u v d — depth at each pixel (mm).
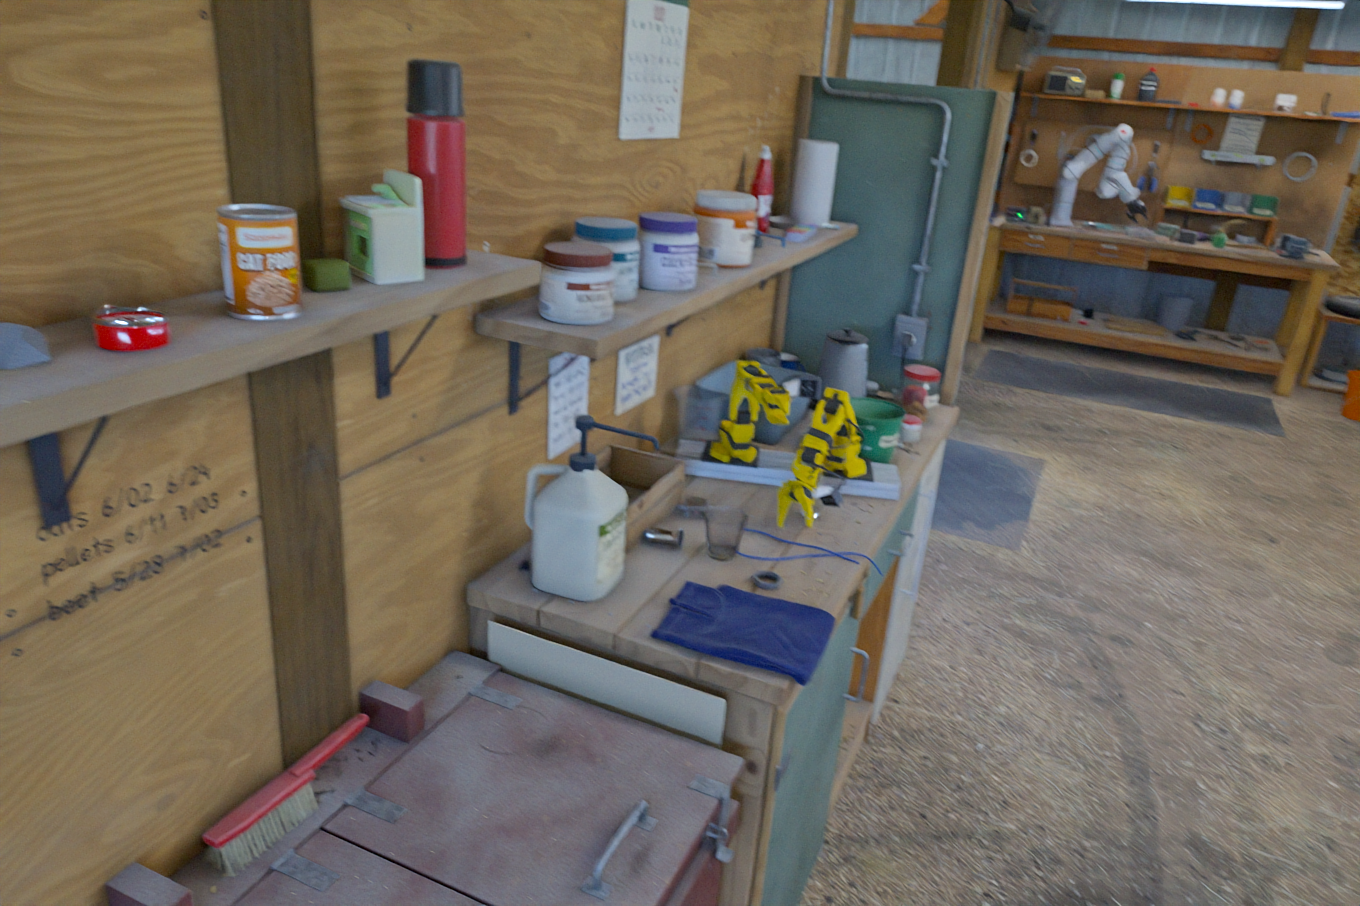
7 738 1037
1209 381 6855
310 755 1414
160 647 1192
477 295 1311
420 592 1669
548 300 1617
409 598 1643
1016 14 5752
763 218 2596
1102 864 2508
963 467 4980
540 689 1713
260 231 1010
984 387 6323
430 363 1554
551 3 1642
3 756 1037
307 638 1431
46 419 802
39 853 1103
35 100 922
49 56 925
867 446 2445
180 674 1229
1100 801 2726
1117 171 6871
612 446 2210
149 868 1255
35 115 925
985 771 2807
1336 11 6560
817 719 1906
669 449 2485
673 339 2434
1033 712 3087
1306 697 3288
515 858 1355
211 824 1338
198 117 1081
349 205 1228
